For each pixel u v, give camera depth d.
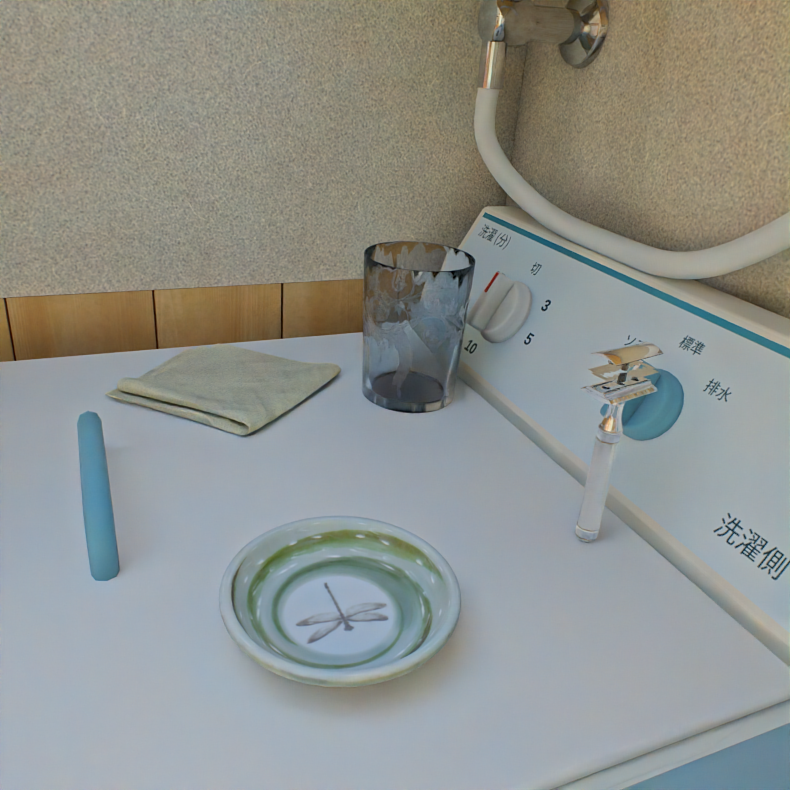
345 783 0.239
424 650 0.262
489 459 0.435
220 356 0.533
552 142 0.593
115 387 0.485
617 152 0.524
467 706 0.270
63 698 0.260
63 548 0.334
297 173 0.580
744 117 0.423
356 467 0.416
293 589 0.308
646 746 0.261
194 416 0.446
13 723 0.250
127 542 0.341
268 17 0.524
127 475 0.392
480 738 0.258
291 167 0.576
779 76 0.400
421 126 0.603
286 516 0.369
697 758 0.266
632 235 0.519
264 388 0.489
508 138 0.639
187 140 0.538
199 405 0.443
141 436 0.430
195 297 0.591
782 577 0.319
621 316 0.447
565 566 0.349
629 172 0.515
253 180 0.569
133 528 0.351
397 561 0.322
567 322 0.481
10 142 0.495
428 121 0.604
